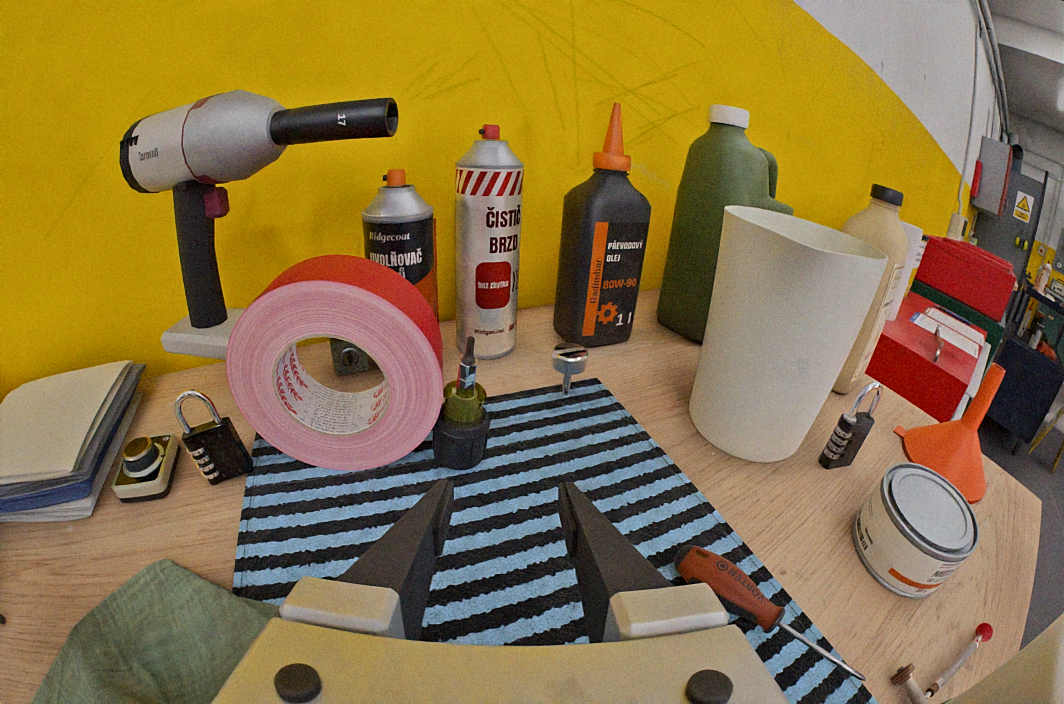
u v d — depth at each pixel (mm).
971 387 535
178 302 368
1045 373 1148
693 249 467
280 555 218
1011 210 2141
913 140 999
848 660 158
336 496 268
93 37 190
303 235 408
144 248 324
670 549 244
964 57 1083
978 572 178
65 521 188
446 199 465
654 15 448
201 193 253
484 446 301
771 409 288
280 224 391
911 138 984
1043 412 1159
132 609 156
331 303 227
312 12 299
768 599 204
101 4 176
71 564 161
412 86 384
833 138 747
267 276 408
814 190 792
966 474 250
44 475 174
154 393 347
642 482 297
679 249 485
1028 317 1491
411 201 343
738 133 395
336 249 433
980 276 803
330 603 59
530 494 285
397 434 281
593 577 86
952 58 990
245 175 248
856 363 387
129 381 307
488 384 408
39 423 212
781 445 304
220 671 139
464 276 408
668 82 510
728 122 390
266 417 257
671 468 310
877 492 228
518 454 320
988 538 202
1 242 213
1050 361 1112
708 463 320
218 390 365
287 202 384
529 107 451
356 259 260
